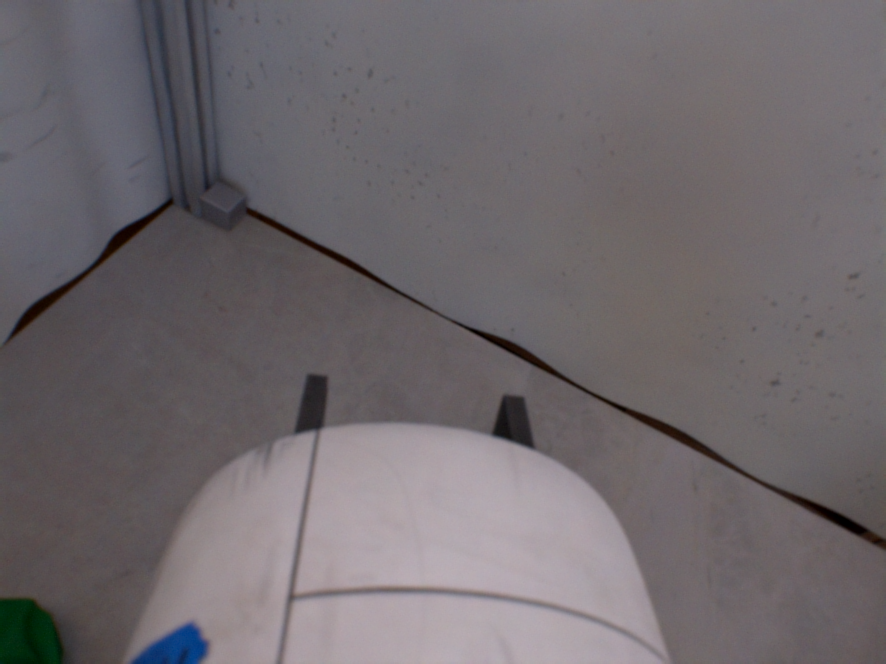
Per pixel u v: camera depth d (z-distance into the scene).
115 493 0.457
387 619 0.072
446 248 0.545
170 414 0.497
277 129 0.542
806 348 0.469
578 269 0.510
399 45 0.438
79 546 0.433
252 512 0.087
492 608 0.076
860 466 0.526
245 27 0.483
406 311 0.600
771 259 0.429
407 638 0.071
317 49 0.469
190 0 0.461
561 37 0.382
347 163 0.535
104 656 0.402
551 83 0.405
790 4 0.326
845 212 0.389
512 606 0.077
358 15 0.437
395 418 0.537
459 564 0.080
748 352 0.496
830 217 0.394
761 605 0.515
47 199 0.476
